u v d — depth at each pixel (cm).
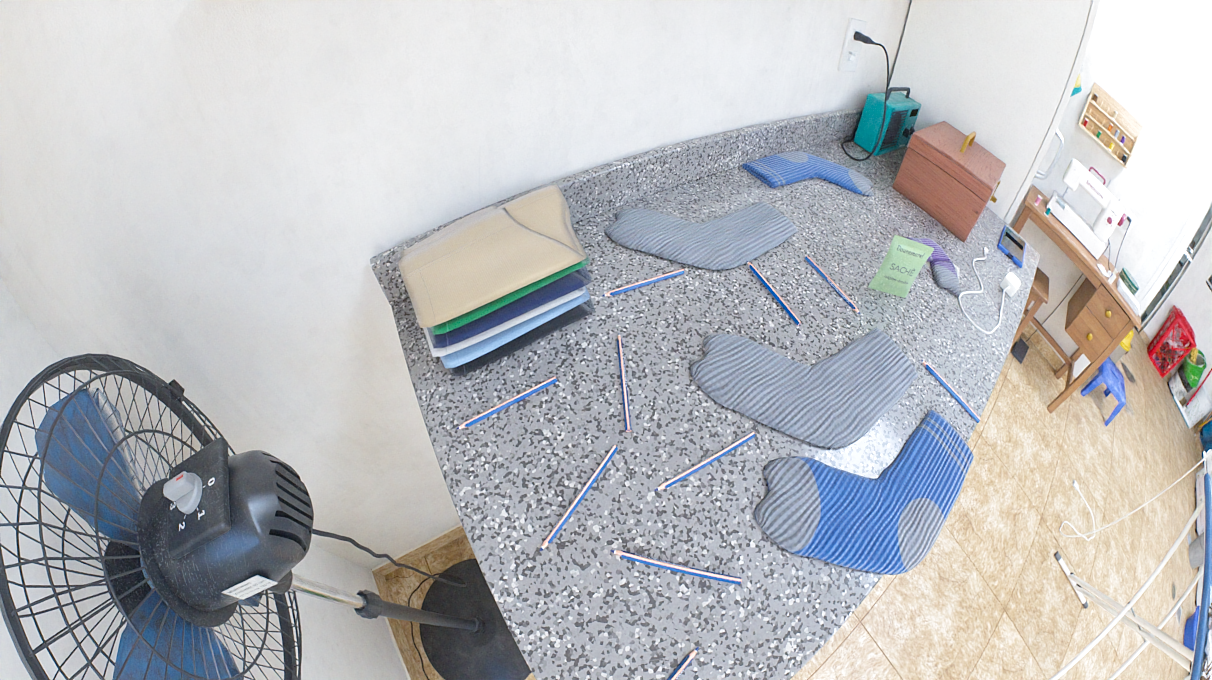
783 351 44.8
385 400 63.6
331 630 63.9
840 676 84.9
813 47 62.4
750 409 39.5
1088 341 100.8
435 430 39.1
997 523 104.1
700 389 42.0
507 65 40.4
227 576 19.6
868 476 35.1
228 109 24.6
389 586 103.6
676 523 33.7
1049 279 137.8
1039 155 53.2
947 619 87.9
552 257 40.8
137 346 28.7
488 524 33.6
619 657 27.0
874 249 57.0
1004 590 87.7
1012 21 42.9
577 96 48.1
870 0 59.4
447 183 46.5
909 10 67.1
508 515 34.2
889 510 31.7
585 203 57.6
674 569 30.9
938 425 36.6
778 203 63.5
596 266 53.4
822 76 69.6
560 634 28.1
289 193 34.7
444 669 88.9
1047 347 148.5
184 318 32.6
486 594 102.0
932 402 39.8
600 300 49.7
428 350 45.3
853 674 84.5
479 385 42.5
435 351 39.9
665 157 59.8
